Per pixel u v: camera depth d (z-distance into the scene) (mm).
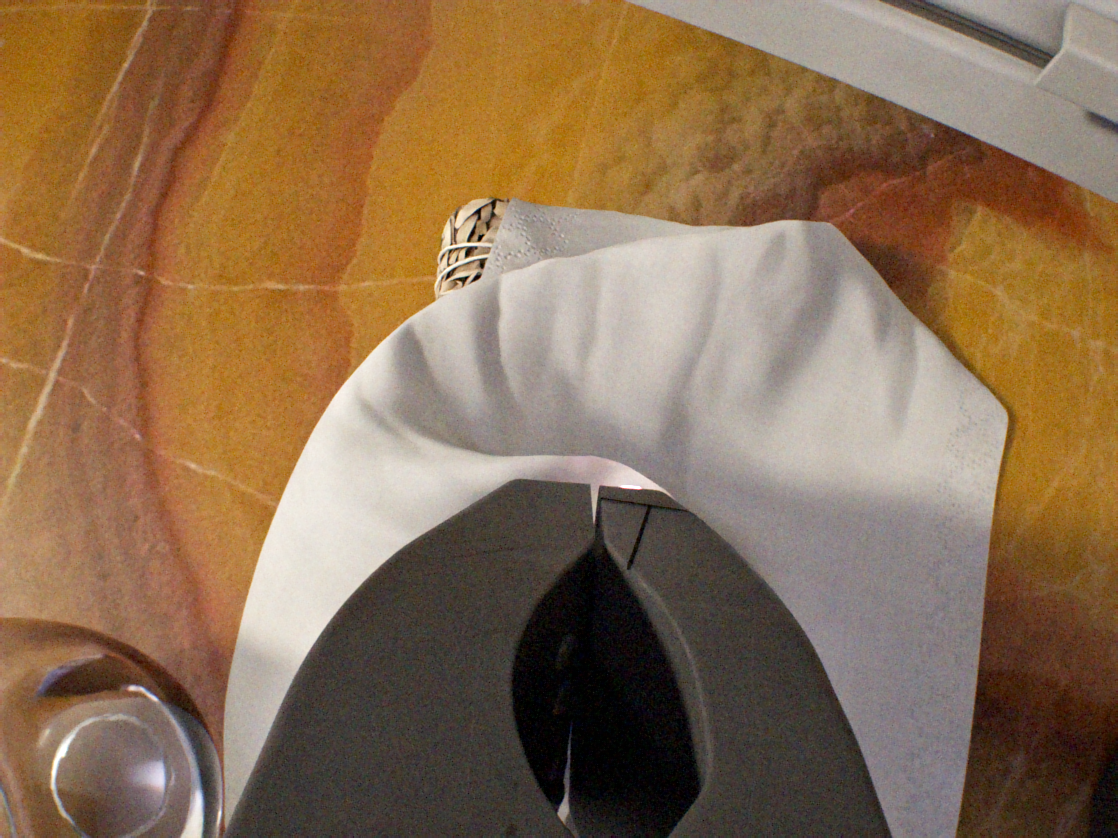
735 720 73
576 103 253
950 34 374
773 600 94
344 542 142
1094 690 199
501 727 70
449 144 244
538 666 97
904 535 209
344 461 146
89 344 214
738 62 264
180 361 214
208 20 258
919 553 208
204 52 252
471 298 182
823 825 62
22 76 246
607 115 252
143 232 227
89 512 198
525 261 195
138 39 253
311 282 225
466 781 64
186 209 231
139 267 223
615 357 193
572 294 187
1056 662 201
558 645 104
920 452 216
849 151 254
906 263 241
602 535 112
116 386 210
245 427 209
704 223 240
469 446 164
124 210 229
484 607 87
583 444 189
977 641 200
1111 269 247
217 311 220
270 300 222
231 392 212
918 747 190
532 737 104
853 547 207
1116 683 199
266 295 222
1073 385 230
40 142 237
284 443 208
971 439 218
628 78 258
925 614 202
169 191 233
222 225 229
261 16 259
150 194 232
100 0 259
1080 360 234
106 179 233
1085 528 215
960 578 206
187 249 226
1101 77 314
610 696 111
